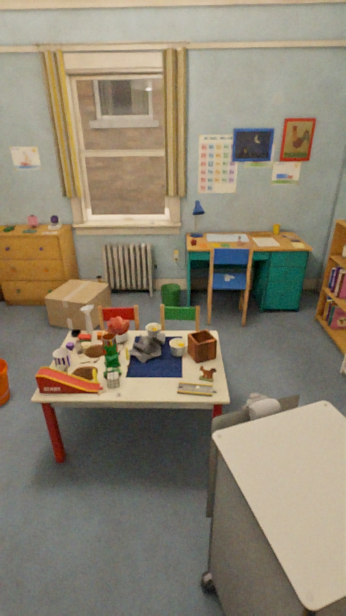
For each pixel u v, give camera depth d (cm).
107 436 206.5
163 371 181.4
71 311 311.8
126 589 136.5
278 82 302.9
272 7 278.7
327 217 358.4
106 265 368.2
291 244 323.3
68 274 358.0
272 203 353.0
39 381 163.7
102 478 181.1
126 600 133.2
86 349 201.5
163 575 140.7
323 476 86.8
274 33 286.6
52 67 293.1
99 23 286.4
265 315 342.8
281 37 287.8
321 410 107.6
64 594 135.3
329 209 354.4
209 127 321.2
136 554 147.9
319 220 360.1
